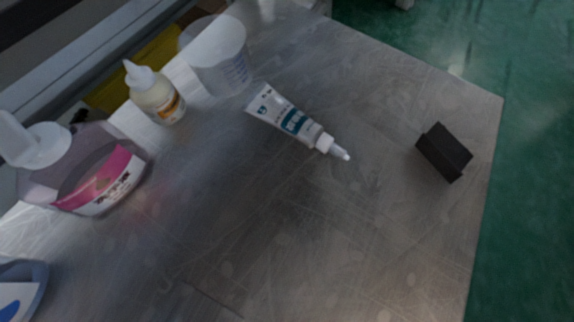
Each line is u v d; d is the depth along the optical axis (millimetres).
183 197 349
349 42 507
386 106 441
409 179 382
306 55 484
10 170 833
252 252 324
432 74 482
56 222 325
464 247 343
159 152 377
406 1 1589
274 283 310
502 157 1184
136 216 334
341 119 423
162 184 356
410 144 410
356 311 302
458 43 1521
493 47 1524
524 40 1571
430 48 1486
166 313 285
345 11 1589
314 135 378
